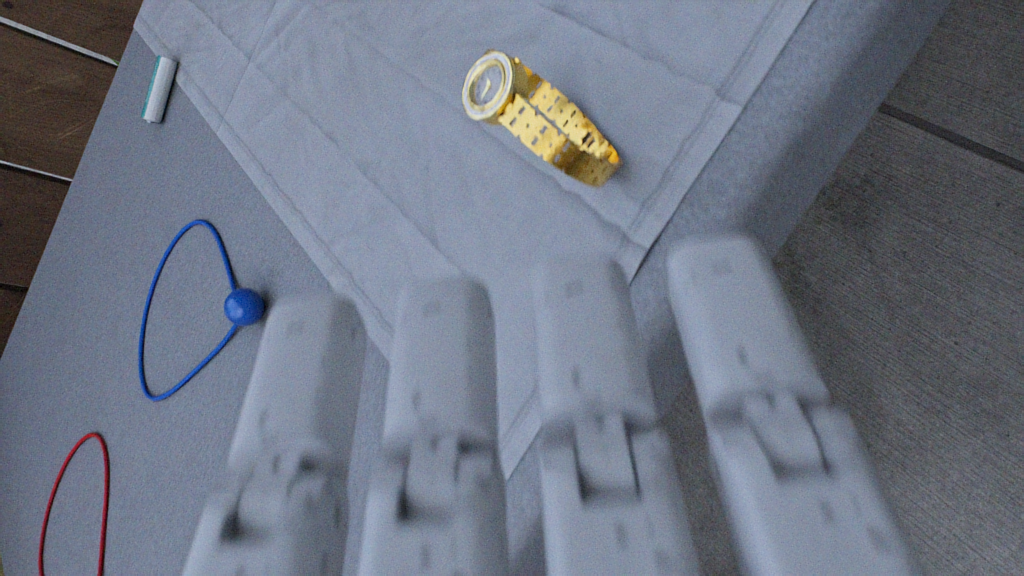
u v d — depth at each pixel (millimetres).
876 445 894
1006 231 844
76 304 651
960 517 826
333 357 106
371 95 404
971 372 842
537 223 308
